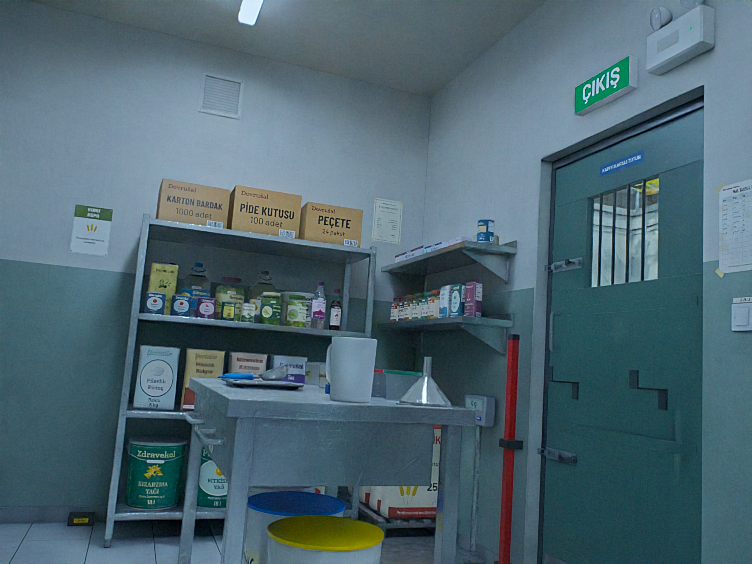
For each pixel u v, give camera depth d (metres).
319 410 1.398
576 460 2.735
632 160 2.634
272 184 4.025
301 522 1.630
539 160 3.162
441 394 1.556
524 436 3.006
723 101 2.152
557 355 2.957
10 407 3.388
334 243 3.662
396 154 4.365
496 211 3.481
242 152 3.974
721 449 2.011
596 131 2.760
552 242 3.091
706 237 2.155
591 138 2.829
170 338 3.716
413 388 1.566
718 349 2.062
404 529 3.778
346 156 4.228
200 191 3.432
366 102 4.318
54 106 3.603
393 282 4.268
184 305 3.326
